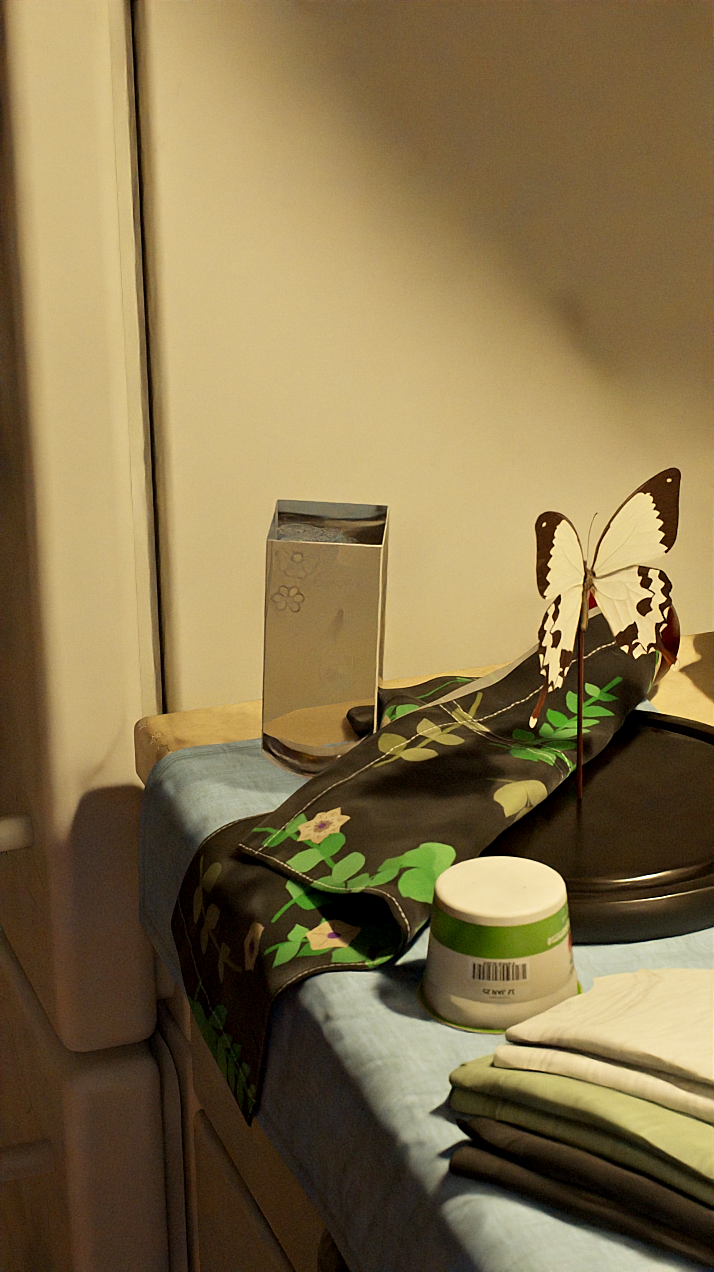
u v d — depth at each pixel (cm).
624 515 128.0
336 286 145.2
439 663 154.1
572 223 148.0
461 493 151.2
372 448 148.8
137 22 138.6
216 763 140.9
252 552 148.7
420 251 146.0
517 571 153.7
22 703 152.5
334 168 143.1
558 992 118.5
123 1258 160.5
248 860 131.2
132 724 150.0
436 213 145.5
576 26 144.5
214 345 144.3
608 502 154.0
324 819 130.6
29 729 151.7
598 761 135.9
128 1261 160.7
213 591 148.7
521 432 151.1
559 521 125.0
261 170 142.0
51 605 146.4
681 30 146.3
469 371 149.0
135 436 145.9
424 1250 109.5
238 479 147.1
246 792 138.0
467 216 146.1
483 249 147.0
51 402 142.7
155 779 141.8
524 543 153.3
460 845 125.3
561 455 152.2
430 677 150.1
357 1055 117.5
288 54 140.4
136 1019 155.7
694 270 151.0
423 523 151.1
